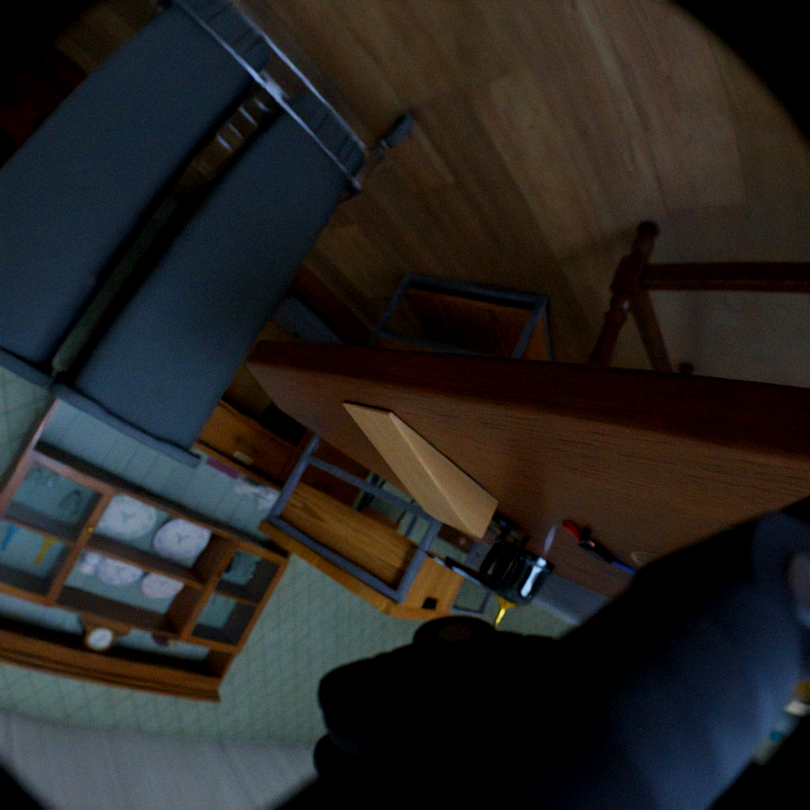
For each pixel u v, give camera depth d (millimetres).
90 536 1674
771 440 107
